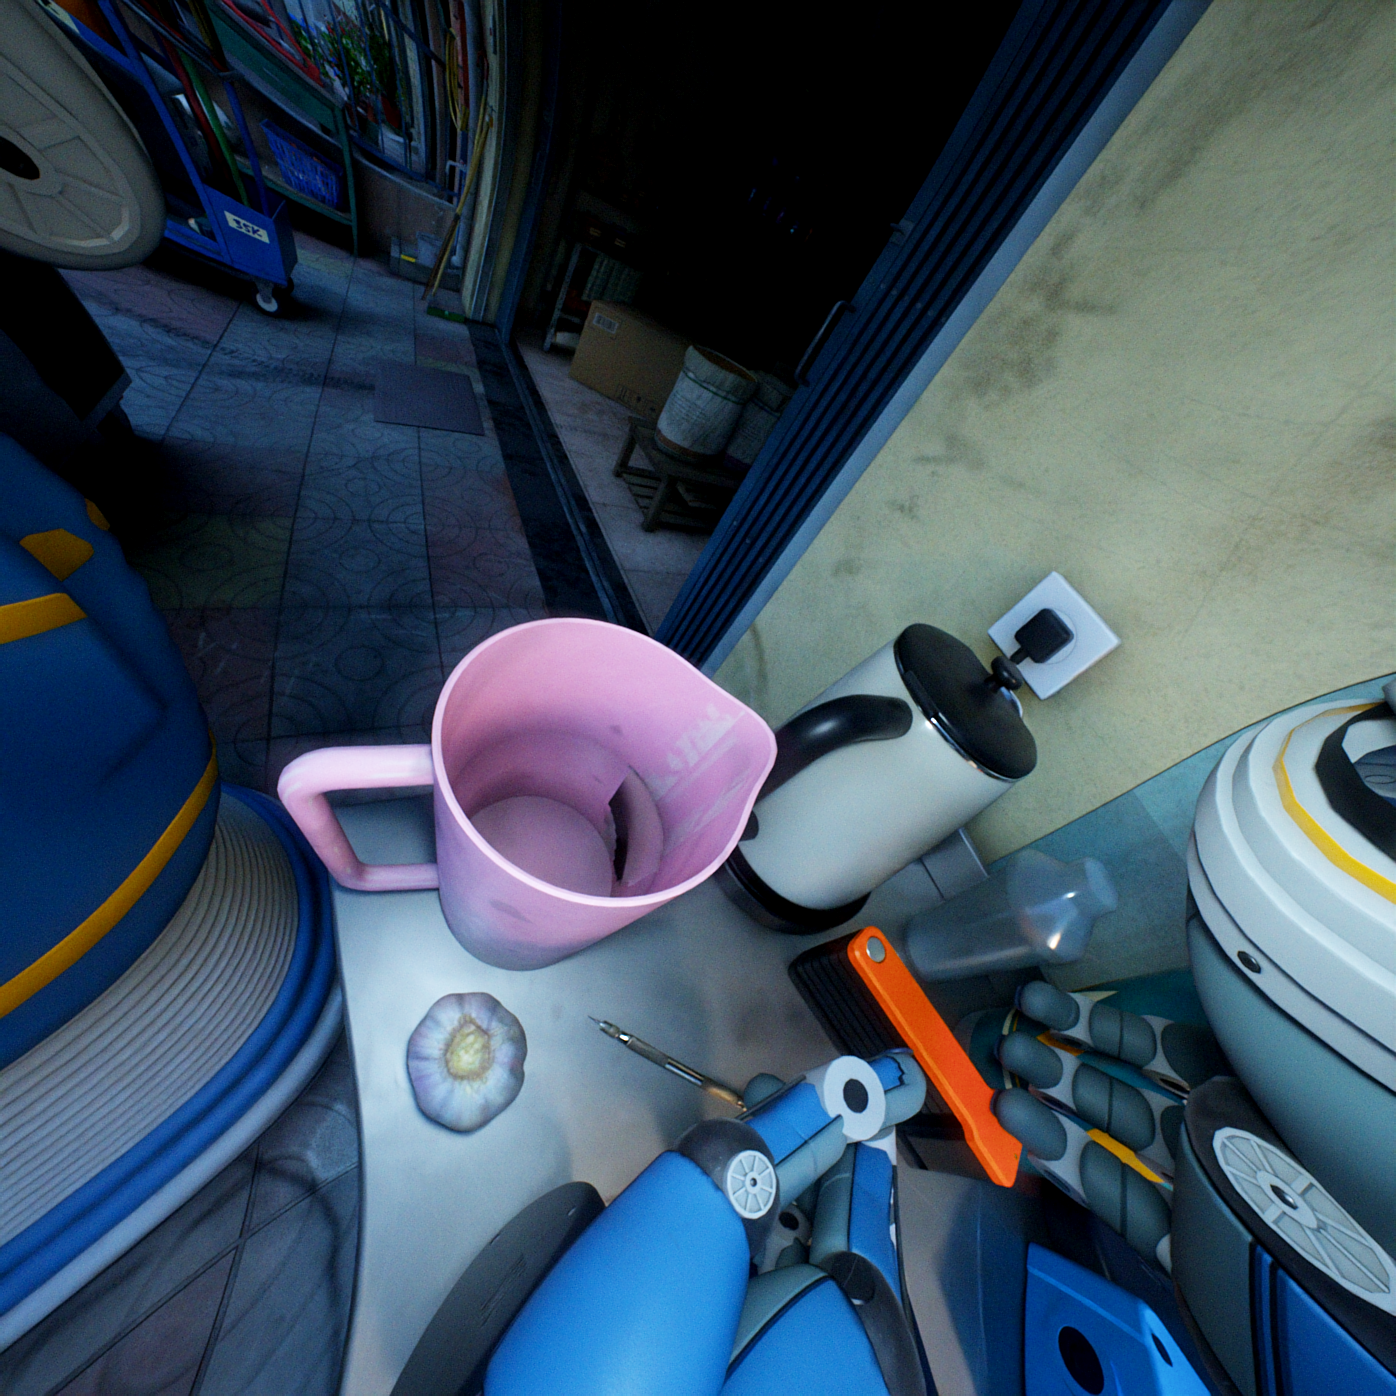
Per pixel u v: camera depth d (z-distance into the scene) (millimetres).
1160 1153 179
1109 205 322
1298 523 262
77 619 229
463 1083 172
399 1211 176
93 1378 468
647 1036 273
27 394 814
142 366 1326
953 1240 261
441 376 2173
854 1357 91
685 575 1987
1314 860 69
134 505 1025
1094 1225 277
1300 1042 80
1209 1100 106
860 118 2705
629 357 2744
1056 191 368
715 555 1135
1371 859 68
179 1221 509
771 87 2514
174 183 1788
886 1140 159
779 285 3751
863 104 2655
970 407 442
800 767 240
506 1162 202
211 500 1141
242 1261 509
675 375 2761
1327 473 254
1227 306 280
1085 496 367
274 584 1094
